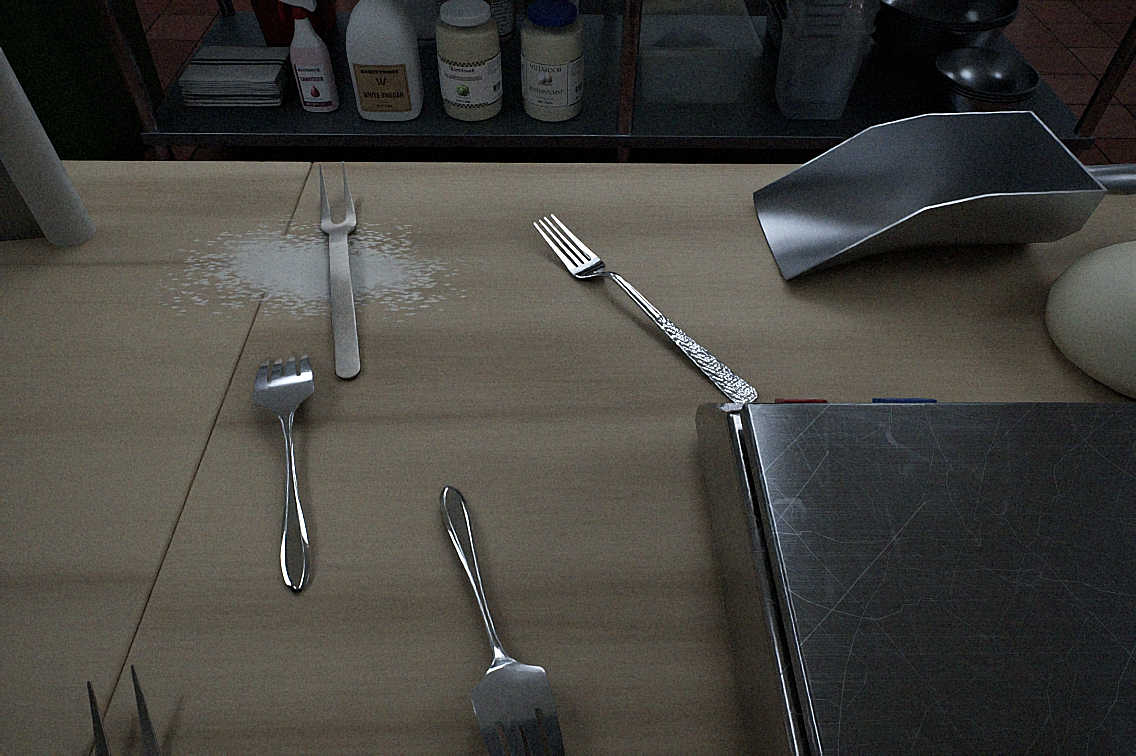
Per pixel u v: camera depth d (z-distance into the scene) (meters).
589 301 0.519
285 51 2.045
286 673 0.349
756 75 2.135
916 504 0.309
